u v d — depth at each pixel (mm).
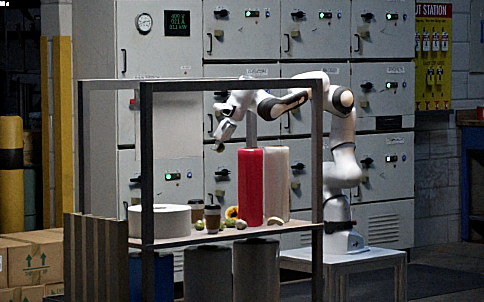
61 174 7456
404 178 8680
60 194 7474
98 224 4730
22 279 6045
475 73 9773
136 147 5160
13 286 6017
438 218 9592
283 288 7829
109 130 7219
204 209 4959
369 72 8411
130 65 7187
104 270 4715
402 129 8672
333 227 5584
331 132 5604
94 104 7316
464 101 9709
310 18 8049
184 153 5318
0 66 20265
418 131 9403
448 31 9516
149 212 4678
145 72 7256
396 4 8540
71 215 4871
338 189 5645
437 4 9423
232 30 7648
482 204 9909
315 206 5225
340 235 5584
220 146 5301
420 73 9346
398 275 5662
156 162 7338
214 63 8080
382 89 8498
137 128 5158
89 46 7323
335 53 8204
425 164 9468
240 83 4931
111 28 7152
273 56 7867
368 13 8337
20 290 6041
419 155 9420
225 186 7676
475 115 9770
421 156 9434
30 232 6461
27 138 7822
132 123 7217
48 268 6133
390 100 8553
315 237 5234
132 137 7222
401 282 5644
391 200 8639
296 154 8033
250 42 7743
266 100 5259
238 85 4925
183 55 7422
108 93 7207
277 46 7884
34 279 6087
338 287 5926
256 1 7756
